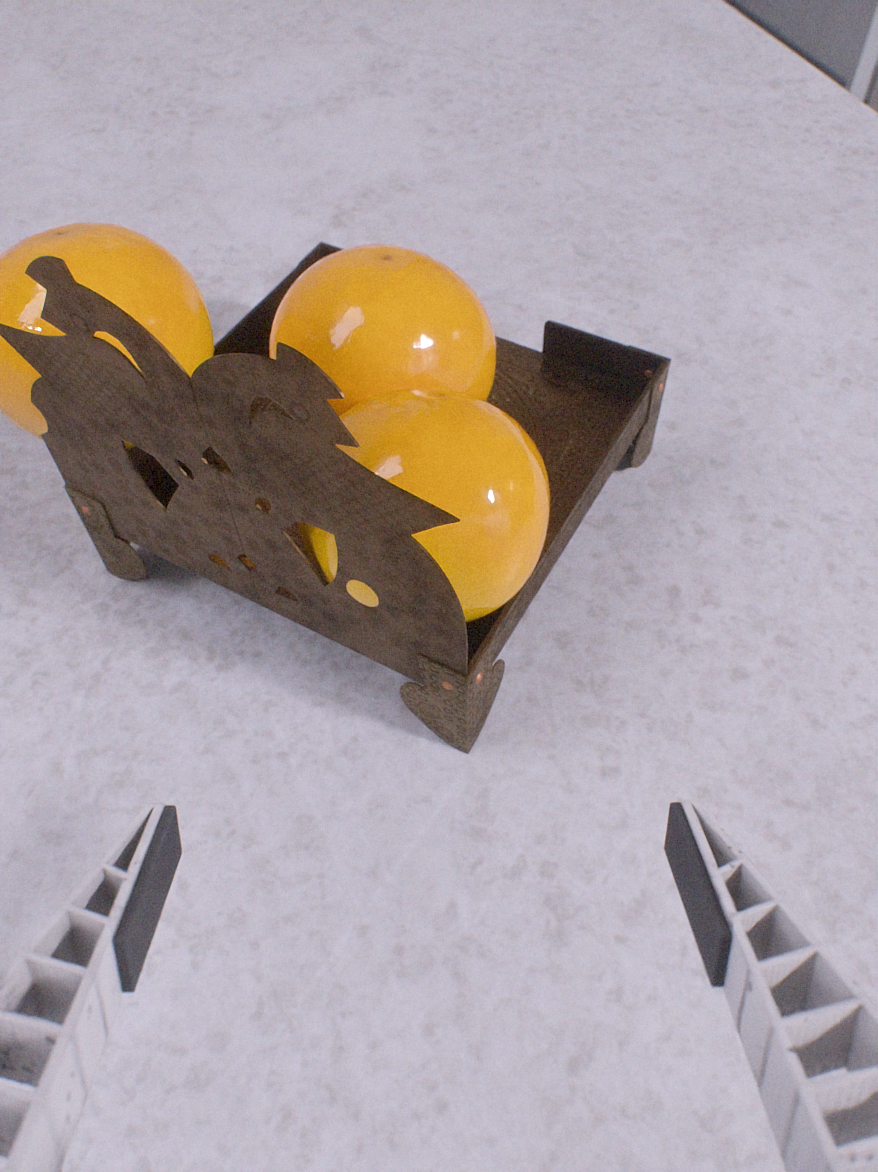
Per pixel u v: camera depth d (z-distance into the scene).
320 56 0.606
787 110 0.554
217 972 0.282
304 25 0.632
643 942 0.283
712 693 0.332
